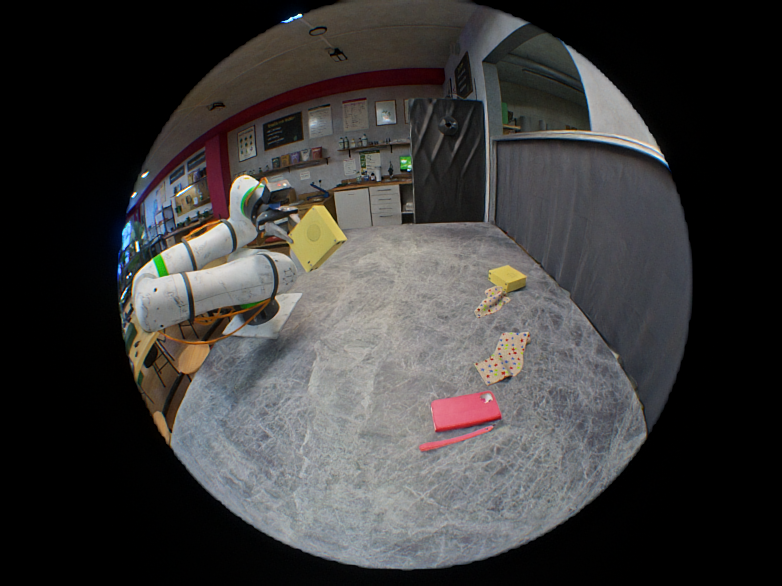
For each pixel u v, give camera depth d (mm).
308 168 3749
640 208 353
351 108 3209
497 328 666
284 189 500
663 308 289
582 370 474
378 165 3761
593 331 587
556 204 796
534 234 1036
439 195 1920
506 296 795
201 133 2660
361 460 358
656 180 247
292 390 503
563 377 472
